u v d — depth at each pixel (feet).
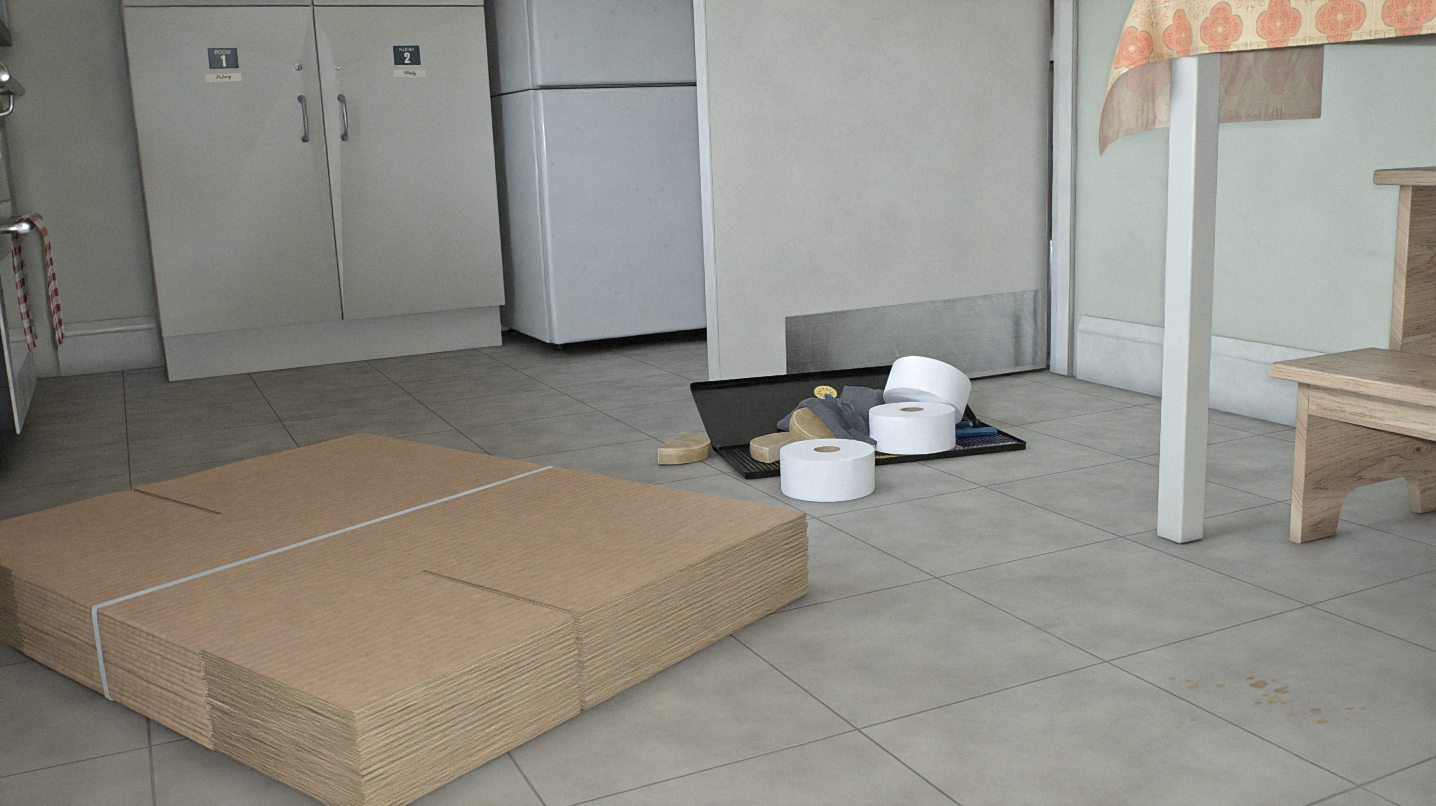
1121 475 6.606
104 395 10.130
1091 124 8.814
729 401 7.850
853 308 8.708
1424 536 5.442
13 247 7.615
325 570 4.547
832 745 3.807
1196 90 5.089
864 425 7.256
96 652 4.299
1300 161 7.290
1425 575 4.979
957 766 3.647
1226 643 4.420
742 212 8.222
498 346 11.805
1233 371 7.865
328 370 10.872
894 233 8.750
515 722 3.853
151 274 11.379
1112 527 5.758
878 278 8.755
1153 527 5.732
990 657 4.395
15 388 7.470
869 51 8.426
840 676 4.293
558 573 4.419
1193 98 5.100
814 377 8.118
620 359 10.813
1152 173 8.353
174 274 10.373
